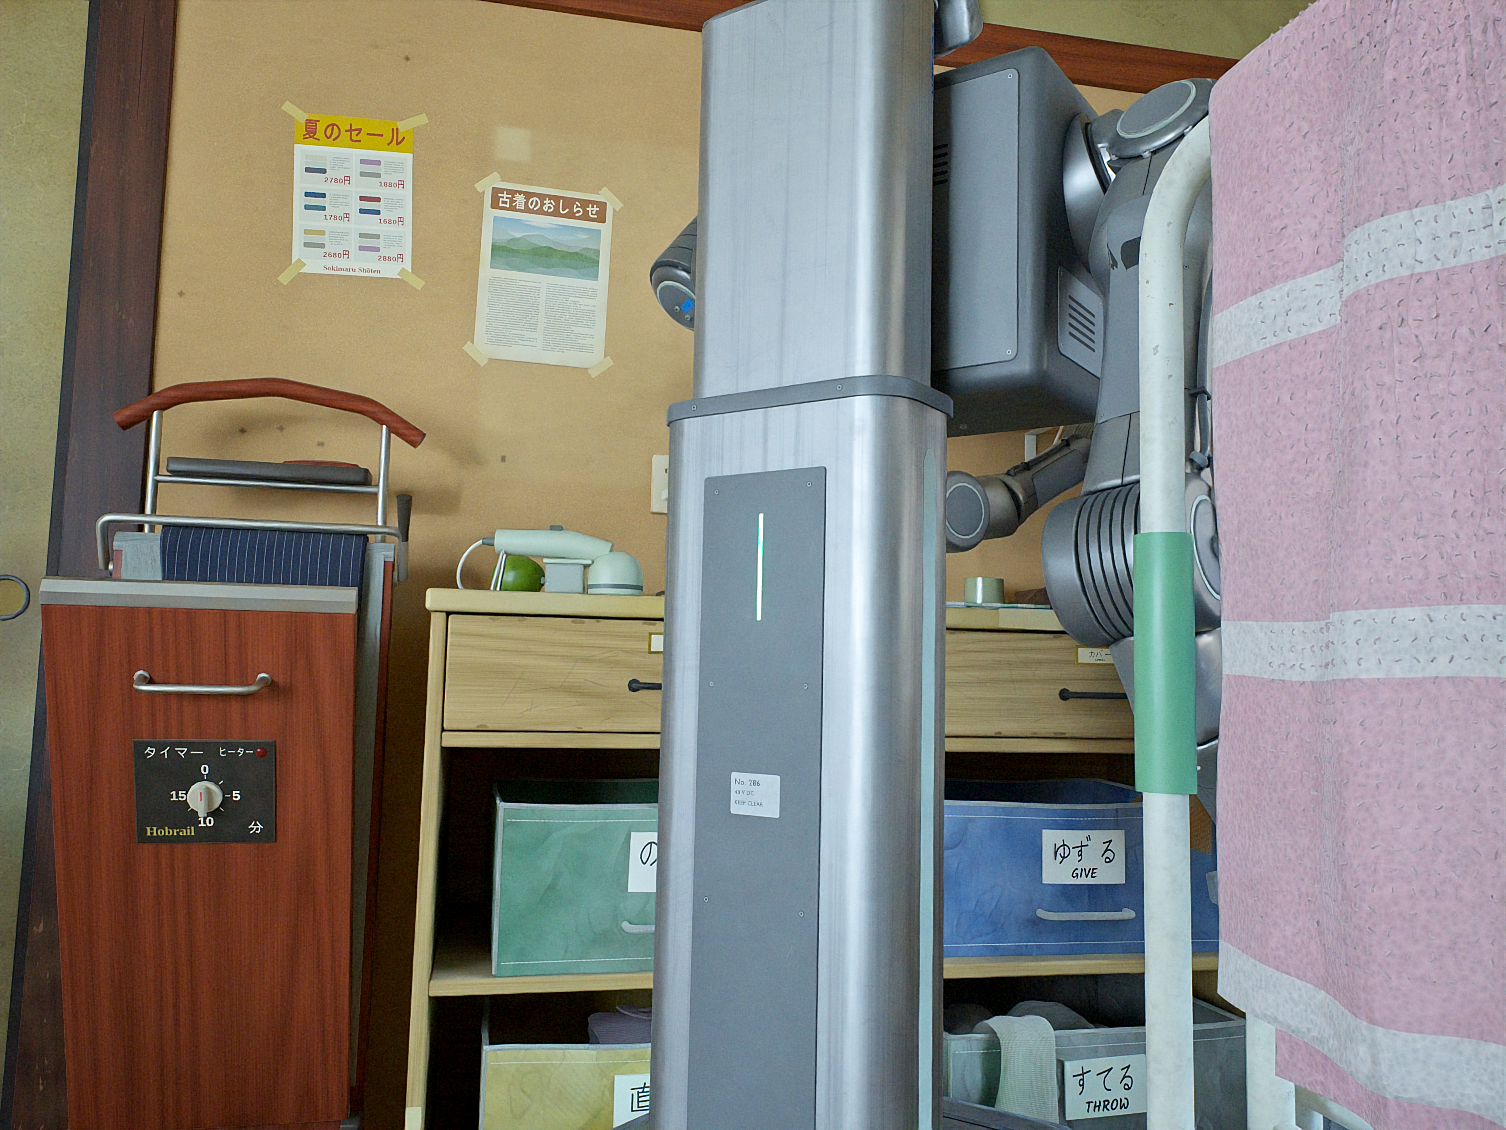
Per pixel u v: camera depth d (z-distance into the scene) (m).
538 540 1.487
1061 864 1.560
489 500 1.925
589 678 1.422
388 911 1.837
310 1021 1.527
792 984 0.896
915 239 0.967
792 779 0.913
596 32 2.033
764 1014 0.907
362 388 1.897
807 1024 0.886
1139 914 1.582
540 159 1.993
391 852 1.845
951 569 2.087
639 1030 1.619
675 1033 0.955
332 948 1.506
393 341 1.914
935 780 0.928
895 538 0.902
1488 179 0.341
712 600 0.971
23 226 1.821
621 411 1.985
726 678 0.956
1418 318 0.355
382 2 1.959
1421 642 0.349
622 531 1.967
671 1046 0.956
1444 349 0.349
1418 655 0.349
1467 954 0.337
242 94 1.898
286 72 1.915
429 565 1.895
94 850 1.412
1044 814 1.568
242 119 1.894
